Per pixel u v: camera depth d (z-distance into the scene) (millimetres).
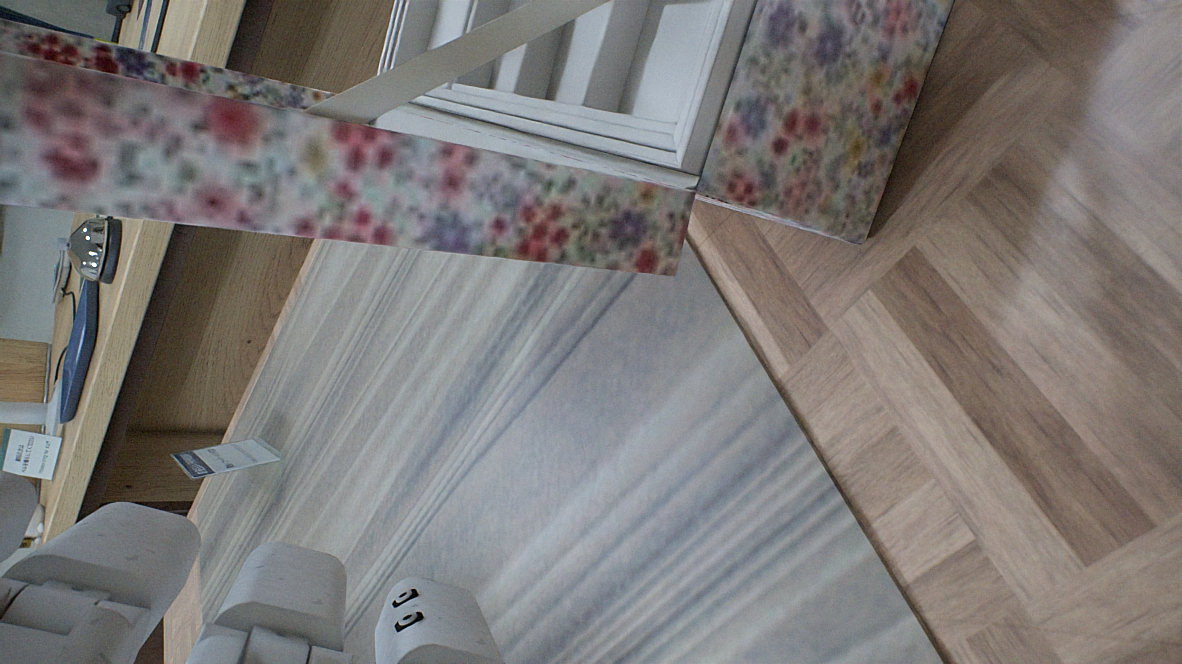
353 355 629
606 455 369
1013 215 238
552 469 401
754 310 313
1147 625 201
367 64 1078
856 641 259
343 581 107
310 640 88
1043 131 235
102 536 91
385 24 1045
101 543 88
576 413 391
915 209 264
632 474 353
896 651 248
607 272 385
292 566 102
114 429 1187
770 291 307
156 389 1394
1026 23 243
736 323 316
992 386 237
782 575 284
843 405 276
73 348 1214
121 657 72
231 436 878
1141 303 210
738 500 304
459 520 468
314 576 101
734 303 321
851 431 272
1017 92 242
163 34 936
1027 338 231
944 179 257
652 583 335
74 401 1137
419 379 532
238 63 844
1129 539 206
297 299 756
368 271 626
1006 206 240
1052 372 224
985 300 242
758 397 302
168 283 1024
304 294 742
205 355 1373
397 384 558
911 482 253
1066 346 222
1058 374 223
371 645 539
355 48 1055
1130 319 211
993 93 248
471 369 478
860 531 262
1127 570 205
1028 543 224
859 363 273
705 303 331
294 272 1304
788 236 304
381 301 598
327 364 672
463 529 463
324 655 81
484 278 479
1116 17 223
